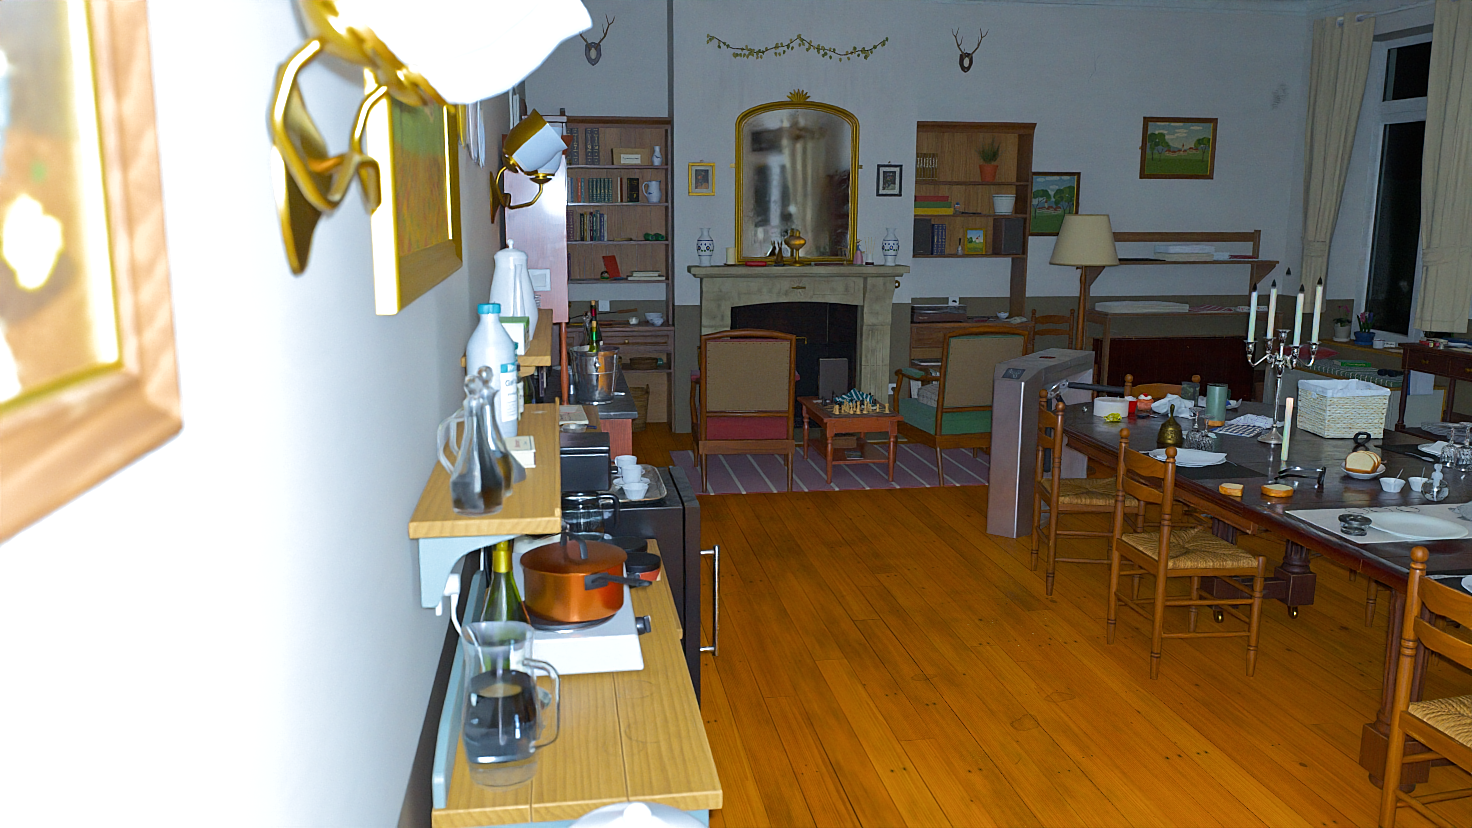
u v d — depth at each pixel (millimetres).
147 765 566
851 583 5109
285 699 846
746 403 6622
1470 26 7148
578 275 8525
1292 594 4616
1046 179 8948
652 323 8482
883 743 3599
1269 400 8955
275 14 865
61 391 447
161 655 590
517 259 2628
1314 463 4169
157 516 589
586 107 8326
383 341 1358
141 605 564
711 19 7912
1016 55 8739
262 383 803
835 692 3973
